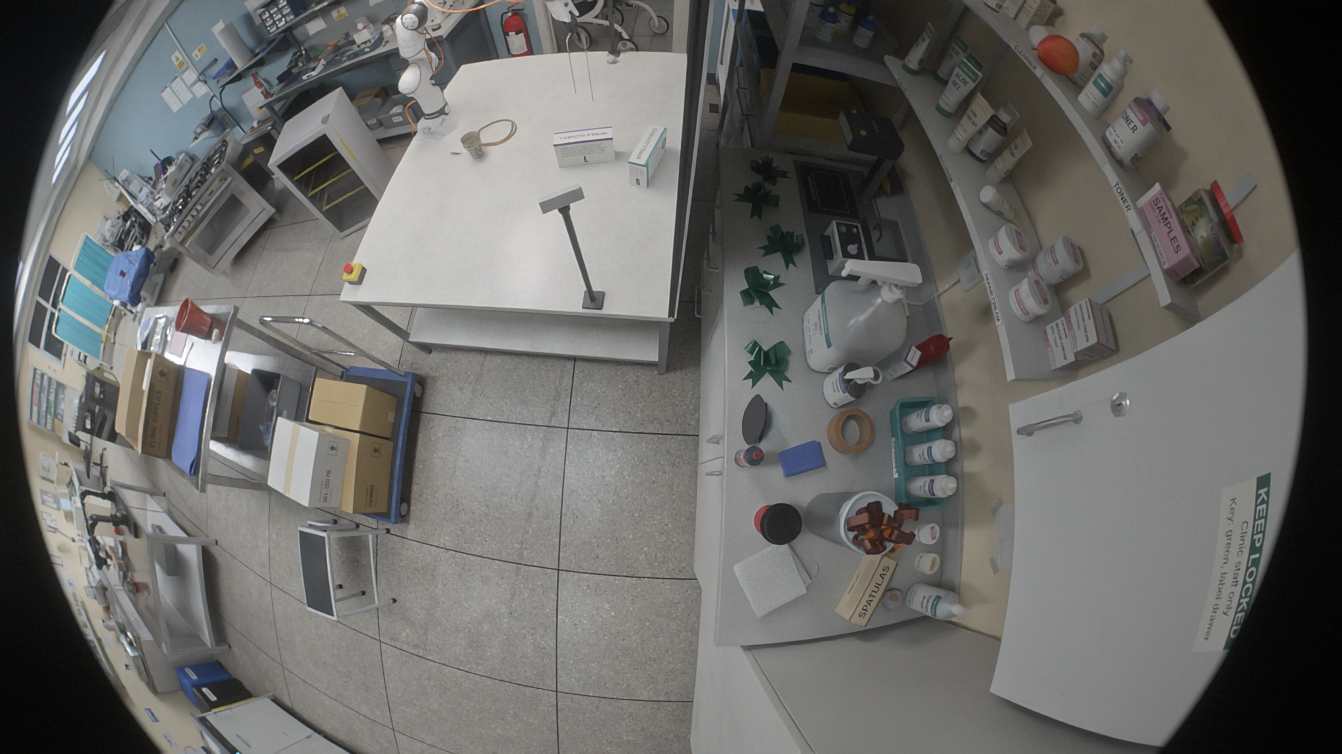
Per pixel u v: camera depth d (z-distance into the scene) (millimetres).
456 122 1473
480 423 1748
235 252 1966
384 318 1442
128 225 1561
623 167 1374
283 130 1416
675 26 2278
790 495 825
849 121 839
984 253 517
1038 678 205
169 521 1090
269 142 1911
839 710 406
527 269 1224
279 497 1528
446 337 1648
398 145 2417
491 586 1490
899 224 1089
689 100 463
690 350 1886
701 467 1488
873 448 859
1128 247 315
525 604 1470
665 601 1498
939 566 749
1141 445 184
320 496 1072
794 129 1175
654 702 1314
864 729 335
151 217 2194
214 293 1997
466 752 1116
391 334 1891
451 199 1331
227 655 970
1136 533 159
